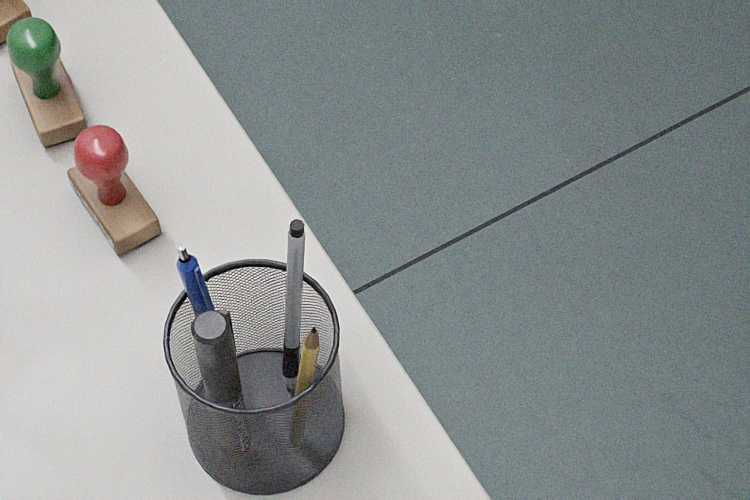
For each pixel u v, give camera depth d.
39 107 1.021
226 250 0.992
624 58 2.173
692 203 2.063
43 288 0.982
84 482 0.922
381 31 2.203
